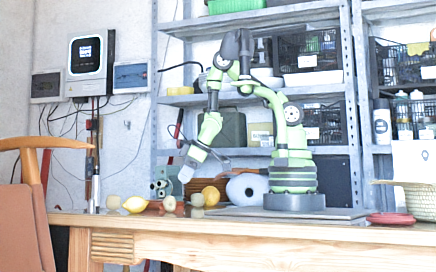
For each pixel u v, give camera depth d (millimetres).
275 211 1708
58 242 3178
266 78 2870
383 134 2527
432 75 2546
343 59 2669
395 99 2866
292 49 3123
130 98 3686
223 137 3039
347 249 1386
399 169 1871
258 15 2928
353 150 2566
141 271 3401
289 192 1753
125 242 1681
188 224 1553
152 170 3045
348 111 2611
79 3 4058
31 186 1599
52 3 4185
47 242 1548
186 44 3538
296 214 1599
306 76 2756
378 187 2837
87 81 3738
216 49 3454
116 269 3486
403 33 2946
